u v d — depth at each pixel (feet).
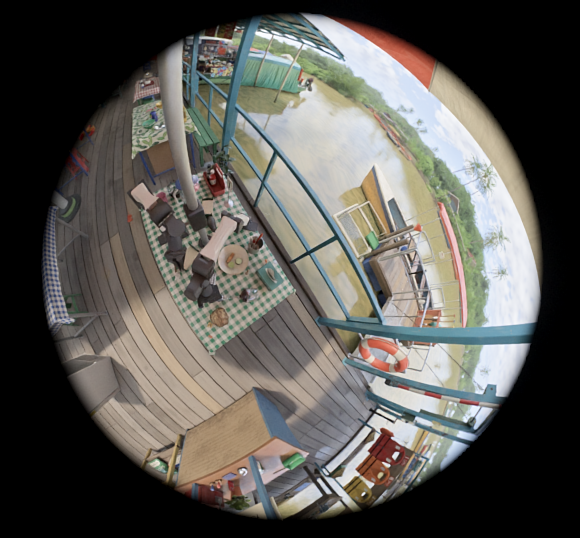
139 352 2.868
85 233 2.176
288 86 13.304
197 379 3.625
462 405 102.295
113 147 2.686
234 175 5.680
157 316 3.555
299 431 4.482
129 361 2.539
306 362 5.539
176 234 1.154
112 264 2.909
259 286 3.028
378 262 8.847
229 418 3.013
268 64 8.267
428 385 2.523
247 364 4.565
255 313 2.872
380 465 2.427
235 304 2.740
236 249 2.930
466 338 1.291
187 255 2.424
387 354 8.018
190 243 2.557
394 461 2.244
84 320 1.767
